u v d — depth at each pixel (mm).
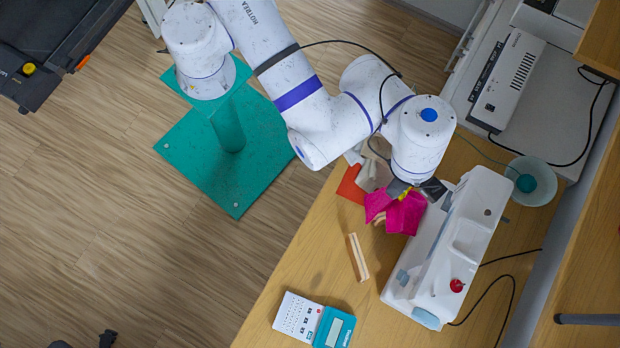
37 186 2091
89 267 1983
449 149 1384
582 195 1332
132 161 2135
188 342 1895
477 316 1236
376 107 868
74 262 1989
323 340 1170
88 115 2204
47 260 1990
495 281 1260
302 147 844
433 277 999
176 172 2122
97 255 1999
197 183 2093
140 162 2134
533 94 1469
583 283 747
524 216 1323
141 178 2110
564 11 1404
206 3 1343
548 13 1424
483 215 1044
